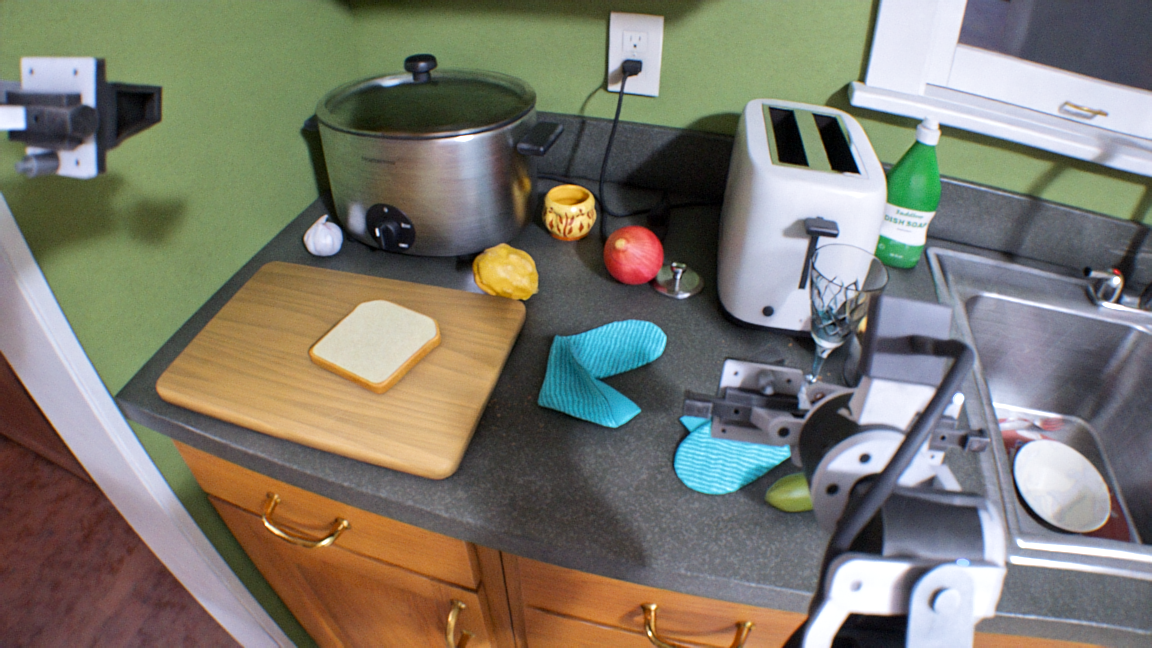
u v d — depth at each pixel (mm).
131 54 556
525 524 515
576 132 947
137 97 250
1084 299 756
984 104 775
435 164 715
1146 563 434
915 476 249
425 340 649
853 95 769
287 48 808
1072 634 414
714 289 771
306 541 623
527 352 681
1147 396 693
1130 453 701
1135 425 704
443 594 697
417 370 632
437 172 721
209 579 848
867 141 684
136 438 648
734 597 484
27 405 1264
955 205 836
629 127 919
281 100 824
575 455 573
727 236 708
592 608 614
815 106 765
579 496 538
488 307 712
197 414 597
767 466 554
